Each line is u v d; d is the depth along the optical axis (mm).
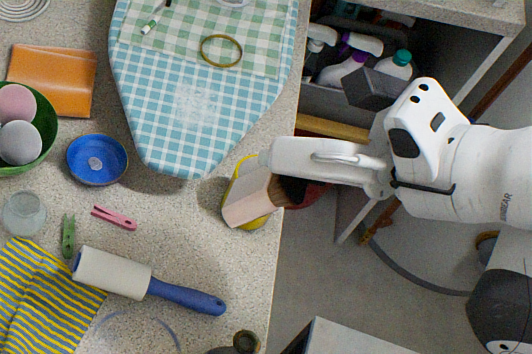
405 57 1652
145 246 1143
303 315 2062
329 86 1765
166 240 1149
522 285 632
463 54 1614
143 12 1273
